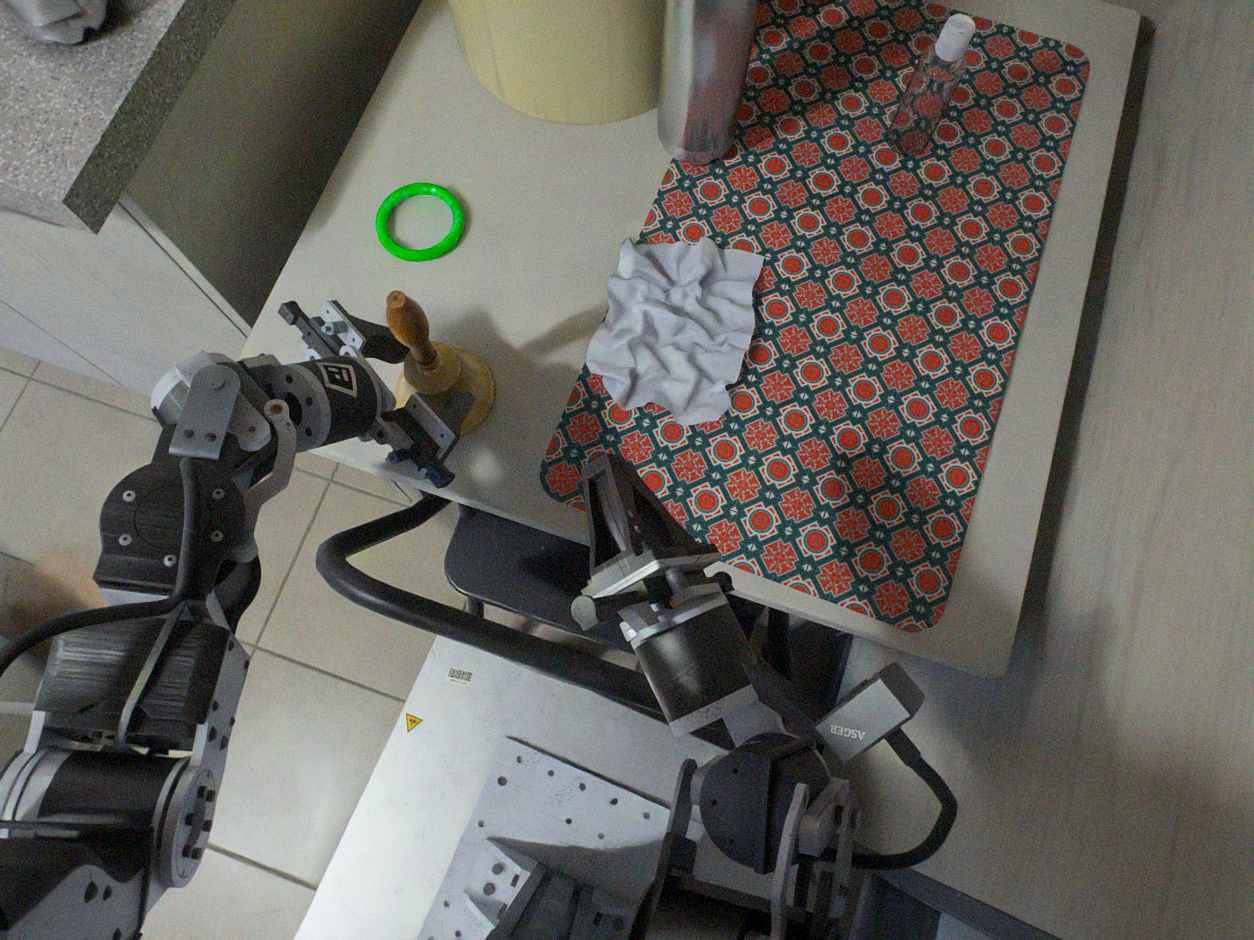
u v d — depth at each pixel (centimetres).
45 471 144.7
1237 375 50.5
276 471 45.4
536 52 68.1
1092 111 75.8
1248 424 47.9
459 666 88.7
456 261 71.8
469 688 88.0
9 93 57.7
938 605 63.1
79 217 57.0
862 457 66.4
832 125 75.2
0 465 145.1
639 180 74.0
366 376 55.1
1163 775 45.3
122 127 58.1
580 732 86.7
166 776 37.8
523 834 83.1
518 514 65.6
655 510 46.7
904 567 64.0
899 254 71.5
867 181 73.5
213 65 64.7
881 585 63.6
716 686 40.9
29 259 84.0
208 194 69.0
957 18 63.0
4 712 107.1
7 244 81.7
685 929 38.3
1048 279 71.0
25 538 141.4
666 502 65.5
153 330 93.7
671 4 59.3
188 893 125.9
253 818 128.8
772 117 75.4
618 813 83.6
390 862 83.4
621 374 66.9
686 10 58.4
